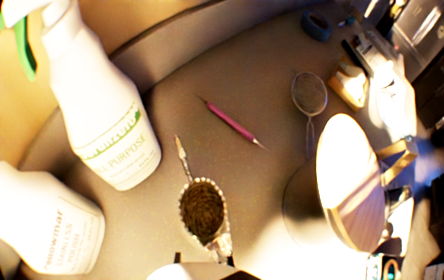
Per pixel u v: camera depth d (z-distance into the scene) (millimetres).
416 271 1371
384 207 182
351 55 549
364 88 455
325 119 376
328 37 553
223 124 288
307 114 331
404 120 481
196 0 255
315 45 494
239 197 250
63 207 76
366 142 202
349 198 140
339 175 141
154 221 192
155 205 201
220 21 315
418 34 2120
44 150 88
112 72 102
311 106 377
